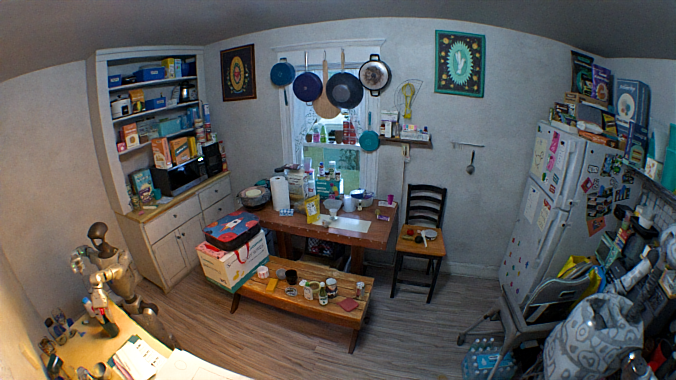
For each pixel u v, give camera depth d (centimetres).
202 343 178.8
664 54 40.9
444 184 227.7
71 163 151.7
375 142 226.0
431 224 247.2
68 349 63.2
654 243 60.3
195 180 252.5
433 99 202.2
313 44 210.0
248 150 284.7
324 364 170.5
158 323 128.0
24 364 27.0
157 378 68.6
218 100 272.2
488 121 192.4
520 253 186.2
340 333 198.5
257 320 209.1
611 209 108.9
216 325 199.0
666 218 63.4
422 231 220.2
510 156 195.9
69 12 53.7
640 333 29.1
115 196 186.5
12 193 90.5
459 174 219.2
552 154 144.0
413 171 233.2
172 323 192.9
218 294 235.4
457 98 194.7
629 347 29.5
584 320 45.7
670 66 41.0
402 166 235.0
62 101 129.3
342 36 204.4
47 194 128.5
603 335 37.3
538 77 160.1
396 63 200.2
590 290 96.1
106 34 107.5
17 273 90.5
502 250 230.3
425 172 229.7
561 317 102.3
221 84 262.6
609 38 79.9
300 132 253.5
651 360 34.1
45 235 126.4
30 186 109.7
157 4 95.4
